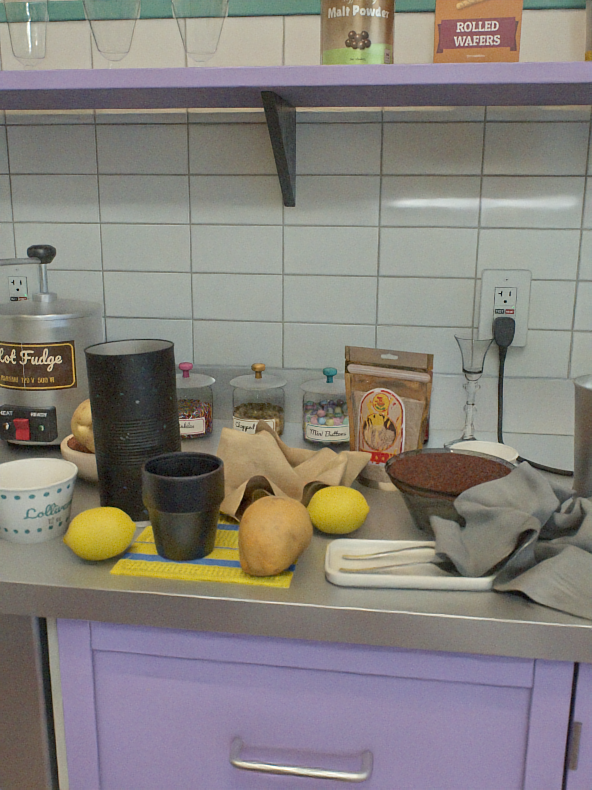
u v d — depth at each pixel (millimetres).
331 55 1048
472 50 1036
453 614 726
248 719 799
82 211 1332
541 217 1230
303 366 1340
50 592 777
